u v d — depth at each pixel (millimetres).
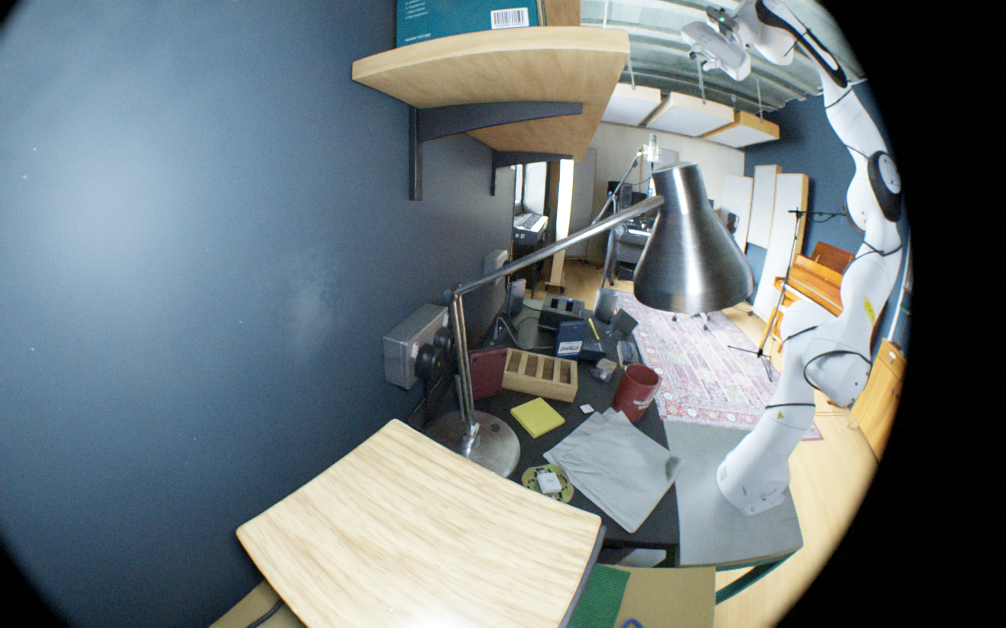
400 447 185
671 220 189
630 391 415
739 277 140
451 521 129
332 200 277
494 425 438
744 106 1900
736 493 215
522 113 302
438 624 70
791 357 194
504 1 162
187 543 138
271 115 191
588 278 3695
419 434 198
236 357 204
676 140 3184
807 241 1220
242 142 176
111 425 105
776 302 1672
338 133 262
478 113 328
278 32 165
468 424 385
